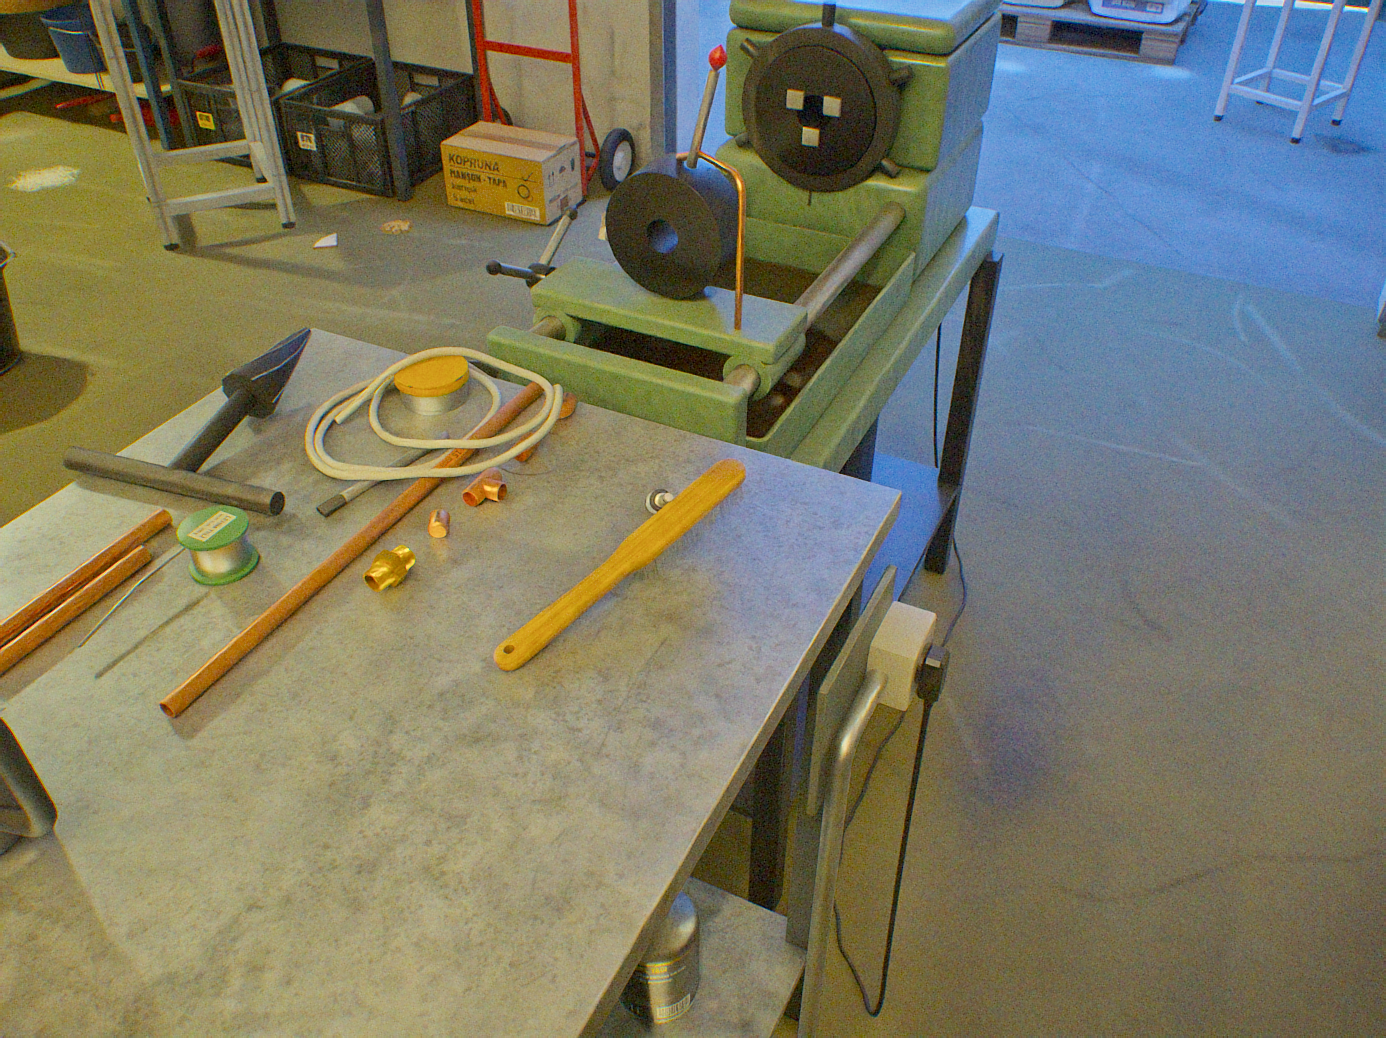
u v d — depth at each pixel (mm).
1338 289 3231
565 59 3446
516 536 986
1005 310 3120
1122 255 3395
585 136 3866
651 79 3545
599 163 3623
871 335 1476
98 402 2736
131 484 1043
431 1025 643
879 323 1496
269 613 888
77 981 663
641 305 1265
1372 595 2214
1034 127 4250
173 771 784
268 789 772
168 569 950
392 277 3259
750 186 1655
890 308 1526
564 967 672
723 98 4487
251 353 2920
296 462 1071
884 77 1473
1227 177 3879
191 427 1116
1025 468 2540
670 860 730
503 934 688
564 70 3762
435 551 970
